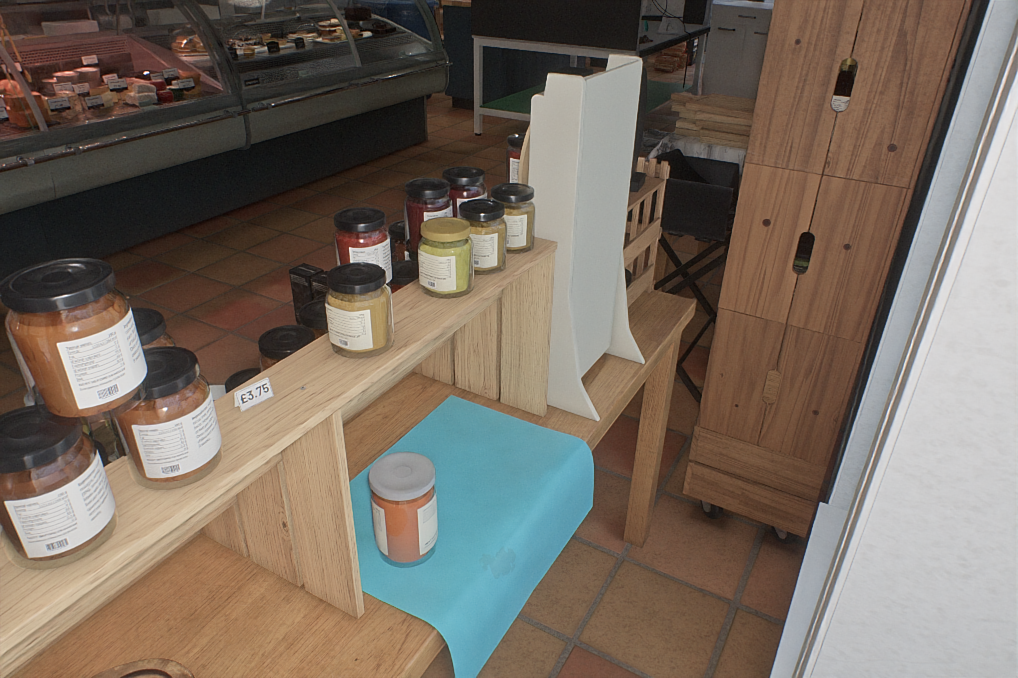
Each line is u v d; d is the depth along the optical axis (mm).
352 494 1048
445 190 993
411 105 5281
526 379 1209
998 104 473
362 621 859
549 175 1063
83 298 469
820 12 1353
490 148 5434
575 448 1149
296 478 795
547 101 1014
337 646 829
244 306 3116
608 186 1164
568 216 1077
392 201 4342
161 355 589
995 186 452
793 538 1941
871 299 1530
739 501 1921
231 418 680
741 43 6937
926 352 516
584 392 1213
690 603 1795
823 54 1380
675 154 2462
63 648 818
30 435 493
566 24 5006
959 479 543
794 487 1819
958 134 1234
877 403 1506
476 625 902
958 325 497
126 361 506
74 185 3099
